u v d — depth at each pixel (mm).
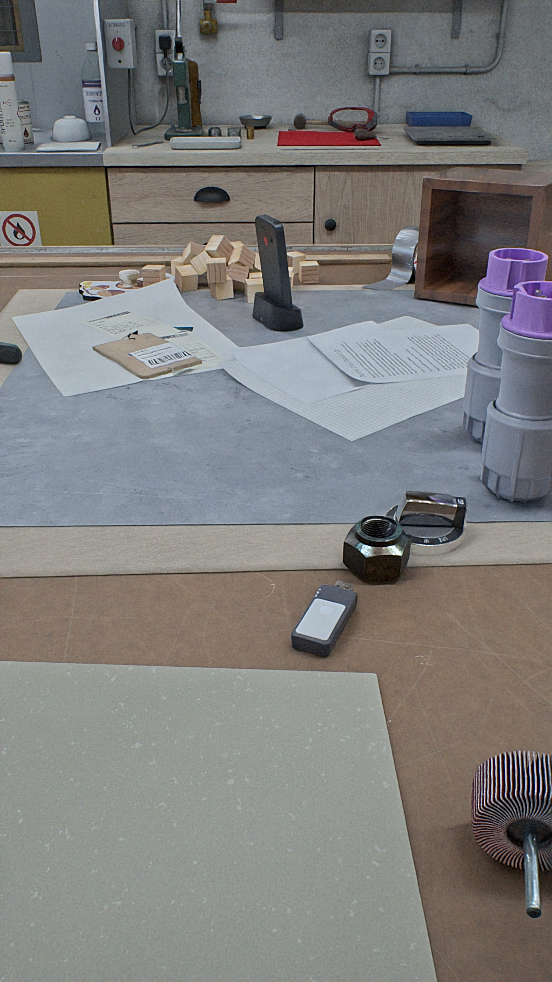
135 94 2789
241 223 2402
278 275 971
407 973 329
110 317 1035
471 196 1118
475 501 646
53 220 2389
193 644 505
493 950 340
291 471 689
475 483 671
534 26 2706
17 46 2619
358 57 2744
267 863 372
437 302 1089
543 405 599
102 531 612
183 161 2286
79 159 2280
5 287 1161
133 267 1251
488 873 370
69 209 2374
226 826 389
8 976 329
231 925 347
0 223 2391
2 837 384
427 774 418
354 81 2779
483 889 363
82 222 2393
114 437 745
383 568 552
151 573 567
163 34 2662
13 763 422
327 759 424
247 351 912
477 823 364
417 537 587
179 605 538
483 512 632
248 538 604
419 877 368
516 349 581
